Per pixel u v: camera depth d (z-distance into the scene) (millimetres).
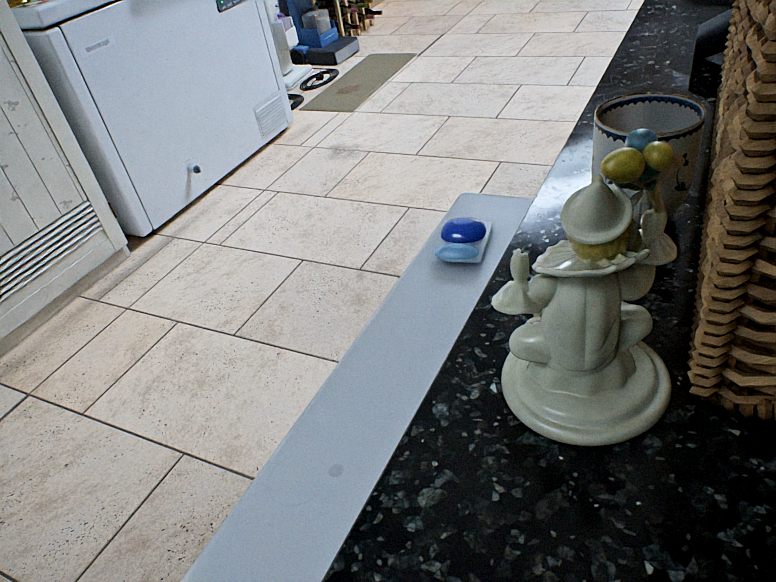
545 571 244
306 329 1805
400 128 2836
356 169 2575
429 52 3634
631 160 233
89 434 1601
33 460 1559
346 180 2510
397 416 392
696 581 232
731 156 283
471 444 297
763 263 236
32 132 1869
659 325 341
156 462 1493
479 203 581
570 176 483
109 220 2162
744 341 268
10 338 1936
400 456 298
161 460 1496
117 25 2068
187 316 1942
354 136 2844
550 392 300
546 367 300
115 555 1309
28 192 1890
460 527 264
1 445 1617
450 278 497
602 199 236
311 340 1763
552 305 280
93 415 1655
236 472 1437
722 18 596
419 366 424
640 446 282
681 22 720
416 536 264
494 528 262
